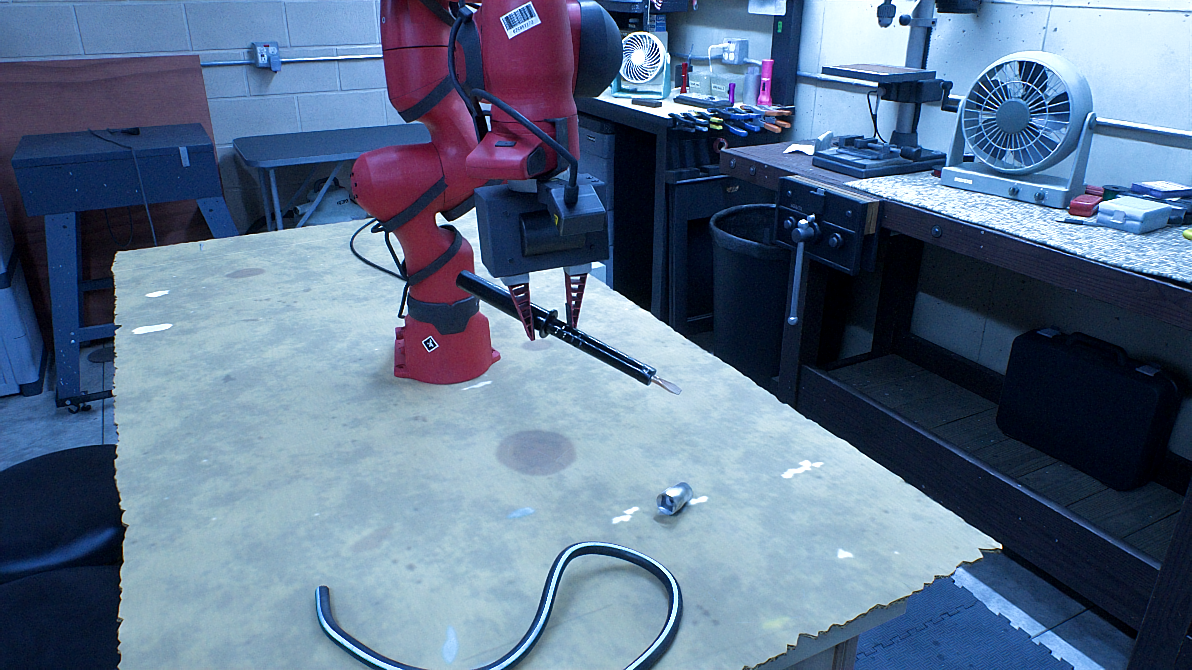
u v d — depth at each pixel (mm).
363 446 1223
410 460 1188
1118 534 2071
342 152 3480
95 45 3449
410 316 1412
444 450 1213
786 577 963
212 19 3612
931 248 2961
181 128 3405
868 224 2307
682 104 3430
